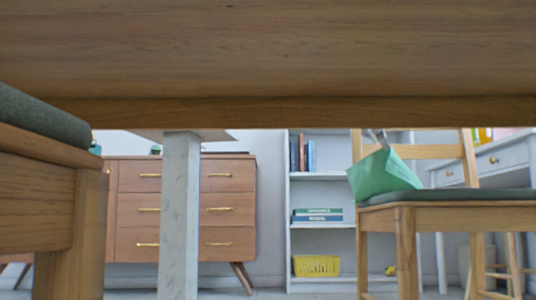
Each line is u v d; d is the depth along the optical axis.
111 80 0.943
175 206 1.476
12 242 0.233
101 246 0.316
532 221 0.931
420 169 2.959
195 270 1.511
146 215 2.467
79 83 0.961
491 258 2.611
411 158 1.388
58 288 0.287
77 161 0.280
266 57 0.821
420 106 1.072
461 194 0.920
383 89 1.018
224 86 0.988
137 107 1.066
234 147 2.973
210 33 0.718
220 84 0.974
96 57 0.815
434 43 0.764
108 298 2.415
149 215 2.468
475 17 0.669
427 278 2.834
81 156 0.283
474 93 1.054
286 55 0.812
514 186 2.478
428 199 0.919
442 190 0.922
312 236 2.860
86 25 0.686
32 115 0.244
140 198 2.482
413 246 0.899
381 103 1.072
